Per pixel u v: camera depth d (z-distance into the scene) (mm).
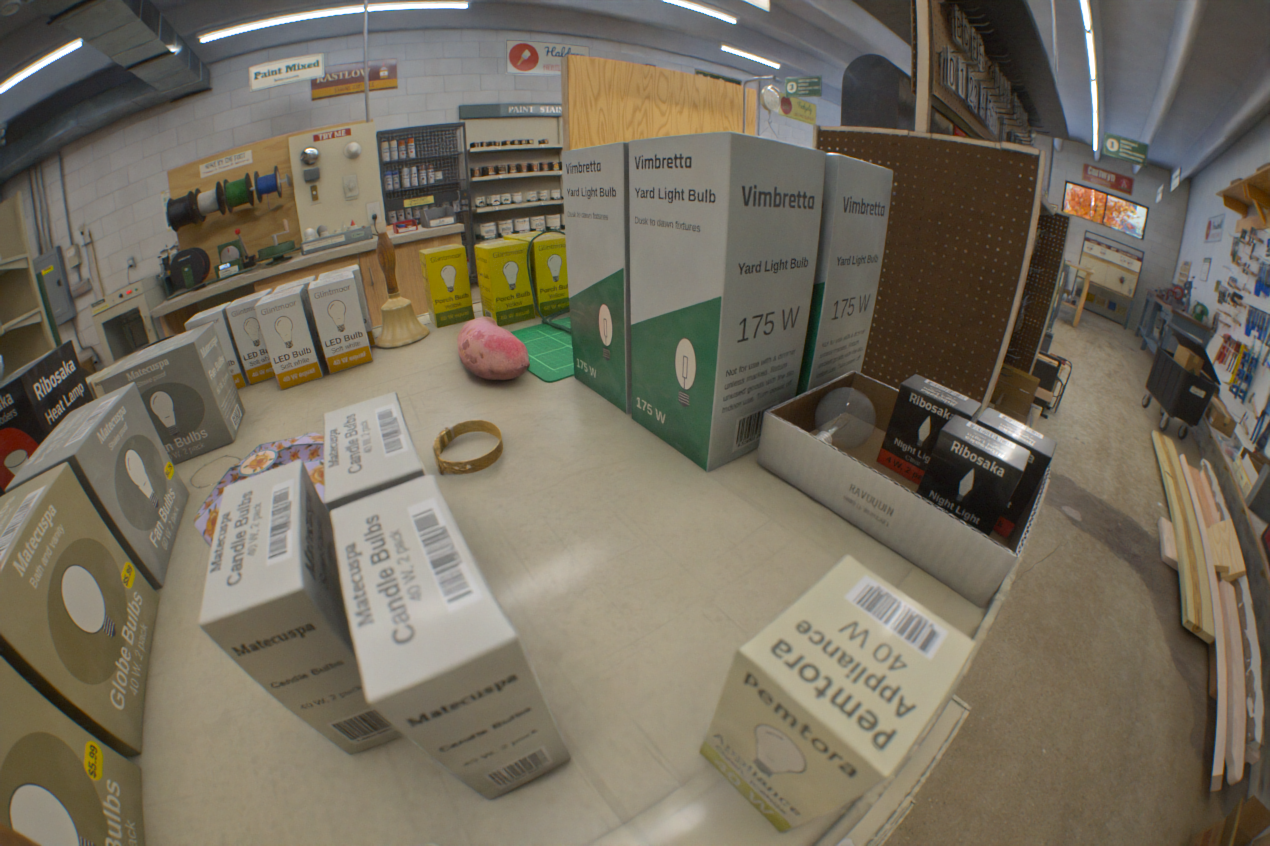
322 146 1576
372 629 89
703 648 194
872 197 288
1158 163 3148
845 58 4148
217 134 2372
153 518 200
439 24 3025
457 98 3656
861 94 838
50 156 1110
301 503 130
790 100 6126
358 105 3118
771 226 244
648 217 275
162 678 131
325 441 161
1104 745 526
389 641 87
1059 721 649
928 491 242
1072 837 370
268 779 110
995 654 888
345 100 3012
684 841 115
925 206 822
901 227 895
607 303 354
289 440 247
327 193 1708
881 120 832
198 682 138
